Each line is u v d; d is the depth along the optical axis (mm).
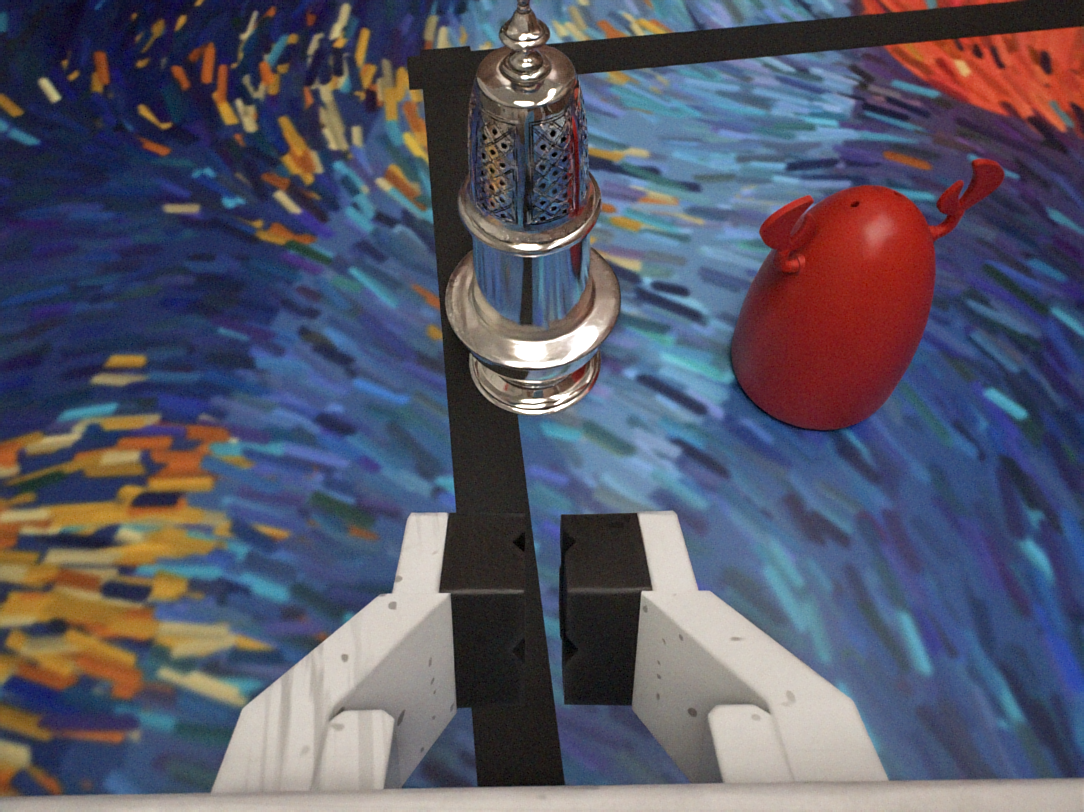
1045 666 304
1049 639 309
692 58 482
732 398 363
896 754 288
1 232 414
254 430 355
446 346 377
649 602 90
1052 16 502
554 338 320
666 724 93
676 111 459
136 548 328
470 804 59
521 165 252
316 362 373
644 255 406
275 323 385
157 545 328
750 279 398
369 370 371
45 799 59
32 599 317
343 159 440
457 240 410
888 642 308
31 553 327
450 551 97
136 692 299
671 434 354
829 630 311
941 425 356
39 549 328
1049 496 339
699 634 85
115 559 325
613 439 353
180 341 379
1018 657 305
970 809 59
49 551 327
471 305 329
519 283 295
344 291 394
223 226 416
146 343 379
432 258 405
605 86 470
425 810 58
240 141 447
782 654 82
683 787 61
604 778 284
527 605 315
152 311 388
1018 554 326
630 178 433
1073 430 355
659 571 94
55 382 368
